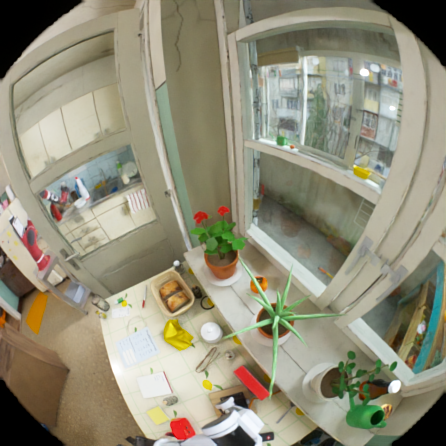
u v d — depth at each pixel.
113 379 0.838
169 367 0.512
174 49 0.292
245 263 0.763
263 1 0.330
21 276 1.096
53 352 0.781
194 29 0.257
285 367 0.412
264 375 0.477
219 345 0.592
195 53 0.332
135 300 0.756
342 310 0.488
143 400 0.373
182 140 0.520
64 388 0.518
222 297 0.644
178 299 0.721
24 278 1.147
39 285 1.257
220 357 0.551
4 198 0.756
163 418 0.316
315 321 0.522
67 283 1.606
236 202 0.772
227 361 0.537
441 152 0.090
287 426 0.278
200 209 0.738
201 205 0.728
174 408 0.367
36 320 1.022
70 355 0.881
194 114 0.483
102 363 0.936
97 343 1.086
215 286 0.684
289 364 0.418
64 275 1.549
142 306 0.721
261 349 0.475
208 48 0.334
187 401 0.398
